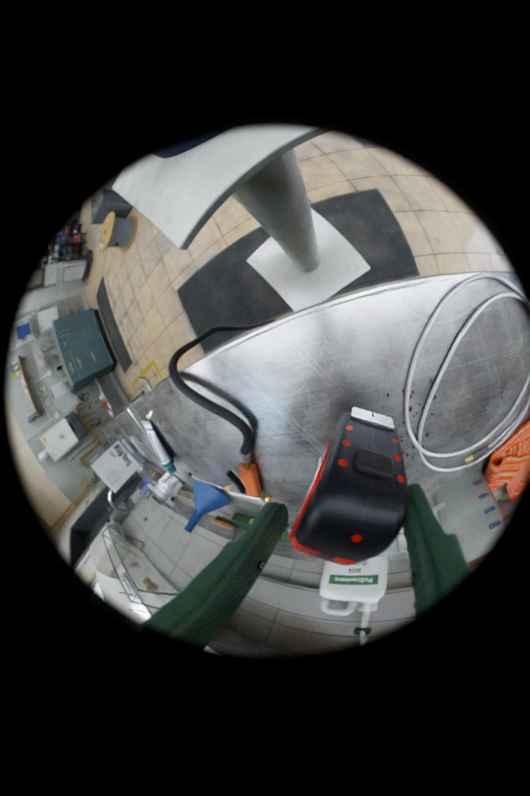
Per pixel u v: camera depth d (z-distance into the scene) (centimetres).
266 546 5.4
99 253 92.7
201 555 41.3
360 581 15.0
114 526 49.2
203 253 81.7
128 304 122.3
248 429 17.1
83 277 107.8
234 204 58.3
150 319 123.0
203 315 106.2
